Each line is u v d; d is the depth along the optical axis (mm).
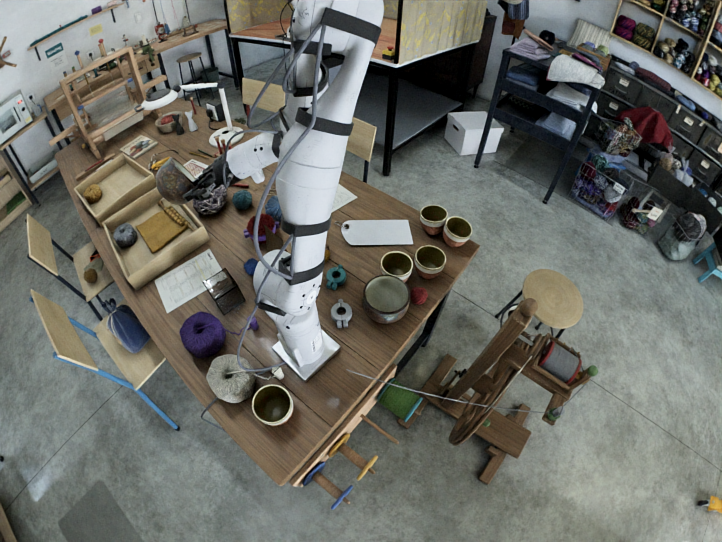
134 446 1217
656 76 1903
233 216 1098
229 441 1295
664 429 1270
